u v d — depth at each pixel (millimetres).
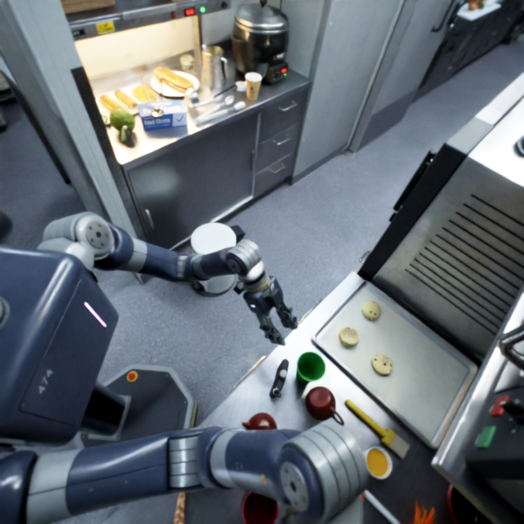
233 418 833
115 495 433
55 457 436
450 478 417
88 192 1759
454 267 870
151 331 1851
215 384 1724
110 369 1705
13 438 430
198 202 1933
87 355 581
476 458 389
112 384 1427
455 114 3821
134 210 1558
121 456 454
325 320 1008
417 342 1021
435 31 2548
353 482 264
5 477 391
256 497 740
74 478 420
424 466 822
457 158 704
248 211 2495
